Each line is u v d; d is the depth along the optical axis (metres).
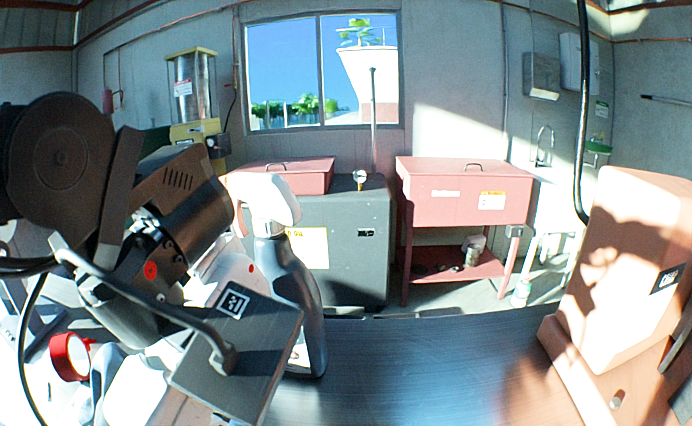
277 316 0.130
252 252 1.562
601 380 0.202
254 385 0.102
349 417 0.281
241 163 2.000
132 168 0.098
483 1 1.441
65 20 1.319
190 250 0.145
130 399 0.112
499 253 2.179
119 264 0.106
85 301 0.095
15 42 0.756
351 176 1.831
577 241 1.533
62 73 1.528
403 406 0.291
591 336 0.237
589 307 0.252
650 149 1.210
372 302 1.652
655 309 0.165
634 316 0.171
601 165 1.800
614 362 0.197
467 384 0.308
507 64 1.578
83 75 1.688
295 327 0.128
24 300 0.265
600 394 0.185
